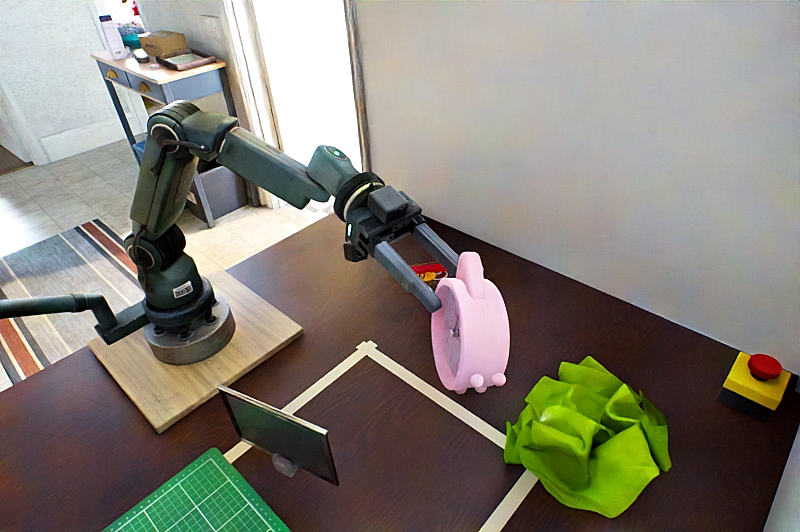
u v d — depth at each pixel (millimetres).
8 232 2777
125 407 809
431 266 1056
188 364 855
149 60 2429
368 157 1266
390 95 1117
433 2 925
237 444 743
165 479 704
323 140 2848
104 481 706
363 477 692
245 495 677
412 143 1143
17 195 3136
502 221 1068
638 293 923
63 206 2989
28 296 2299
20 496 695
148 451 742
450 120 1033
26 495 695
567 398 730
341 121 2884
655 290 896
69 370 880
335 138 2903
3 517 672
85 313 2181
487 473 687
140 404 793
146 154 641
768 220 717
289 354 884
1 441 769
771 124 660
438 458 709
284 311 977
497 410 769
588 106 818
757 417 729
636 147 796
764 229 726
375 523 641
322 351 886
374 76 1123
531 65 852
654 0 683
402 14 987
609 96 787
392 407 783
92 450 748
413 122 1109
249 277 1070
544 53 826
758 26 621
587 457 618
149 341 842
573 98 829
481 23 879
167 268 790
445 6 912
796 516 498
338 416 774
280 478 697
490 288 473
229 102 2496
